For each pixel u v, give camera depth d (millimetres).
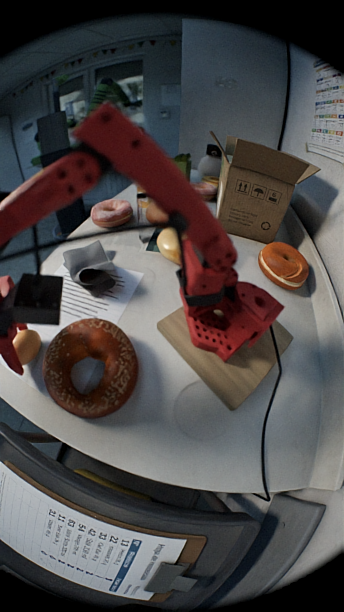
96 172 76
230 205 339
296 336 249
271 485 132
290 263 276
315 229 329
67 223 1419
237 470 152
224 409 196
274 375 217
